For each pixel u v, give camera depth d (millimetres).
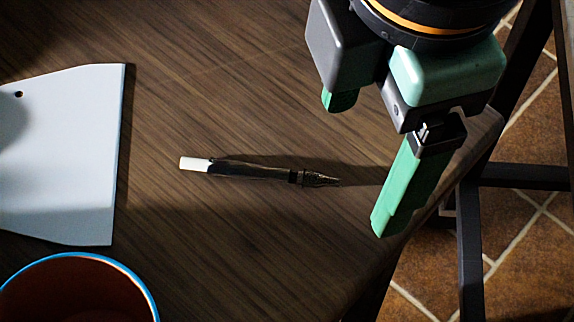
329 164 674
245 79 707
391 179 408
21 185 646
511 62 1017
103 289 551
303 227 646
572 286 1424
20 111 676
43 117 675
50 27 719
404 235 651
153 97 693
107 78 696
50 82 691
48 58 704
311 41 369
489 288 1413
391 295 1396
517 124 1570
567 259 1447
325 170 671
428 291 1404
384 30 331
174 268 624
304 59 720
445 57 335
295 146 679
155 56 712
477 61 337
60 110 679
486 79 343
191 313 609
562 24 820
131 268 622
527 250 1450
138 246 630
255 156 673
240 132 682
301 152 677
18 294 503
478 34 331
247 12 740
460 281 1216
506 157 1535
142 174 659
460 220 1248
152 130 678
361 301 1045
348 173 671
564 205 1496
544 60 1644
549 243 1459
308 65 717
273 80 708
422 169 383
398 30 326
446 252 1439
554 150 1549
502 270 1430
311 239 642
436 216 1414
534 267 1436
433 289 1406
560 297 1414
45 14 725
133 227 637
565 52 805
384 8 323
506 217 1478
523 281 1423
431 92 336
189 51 716
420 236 1450
